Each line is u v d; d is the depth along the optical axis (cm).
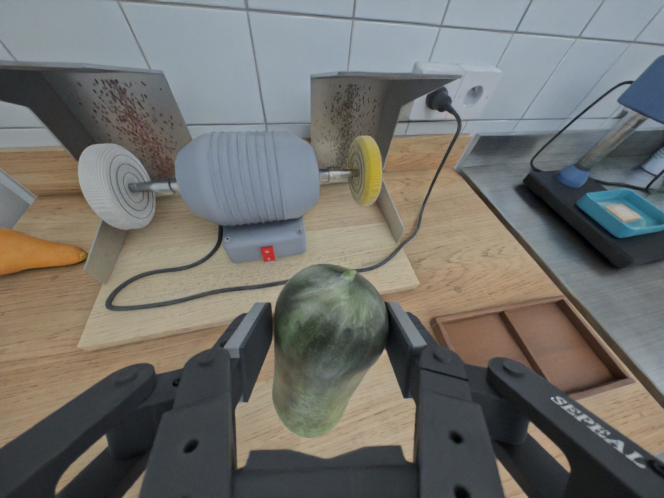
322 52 36.7
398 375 8.9
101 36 30.0
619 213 48.2
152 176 39.2
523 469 5.8
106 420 5.1
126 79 28.6
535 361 31.3
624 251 43.7
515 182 60.5
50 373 27.0
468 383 6.7
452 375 6.3
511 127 57.5
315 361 8.6
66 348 28.6
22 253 31.2
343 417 27.0
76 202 42.7
